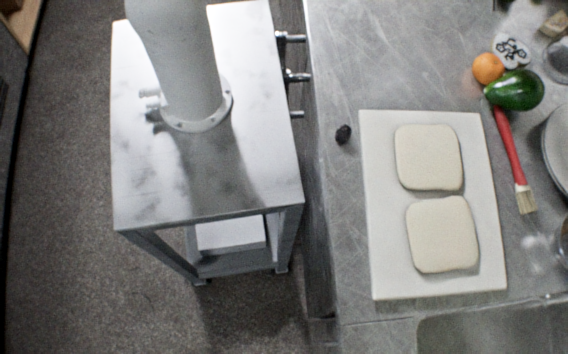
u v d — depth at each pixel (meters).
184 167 0.688
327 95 0.728
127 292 1.461
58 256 1.479
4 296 1.411
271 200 0.681
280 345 1.444
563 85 0.779
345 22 0.780
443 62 0.768
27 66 1.720
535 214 0.687
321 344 0.695
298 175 0.696
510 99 0.697
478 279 0.631
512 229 0.676
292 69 1.231
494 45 0.780
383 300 0.629
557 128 0.713
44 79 1.703
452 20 0.803
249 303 1.482
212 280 1.498
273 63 0.758
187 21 0.464
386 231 0.645
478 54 0.782
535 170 0.713
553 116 0.718
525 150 0.724
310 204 0.993
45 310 1.413
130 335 1.415
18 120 1.612
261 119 0.723
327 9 0.788
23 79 1.584
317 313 0.983
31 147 1.603
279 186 0.689
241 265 1.305
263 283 1.507
